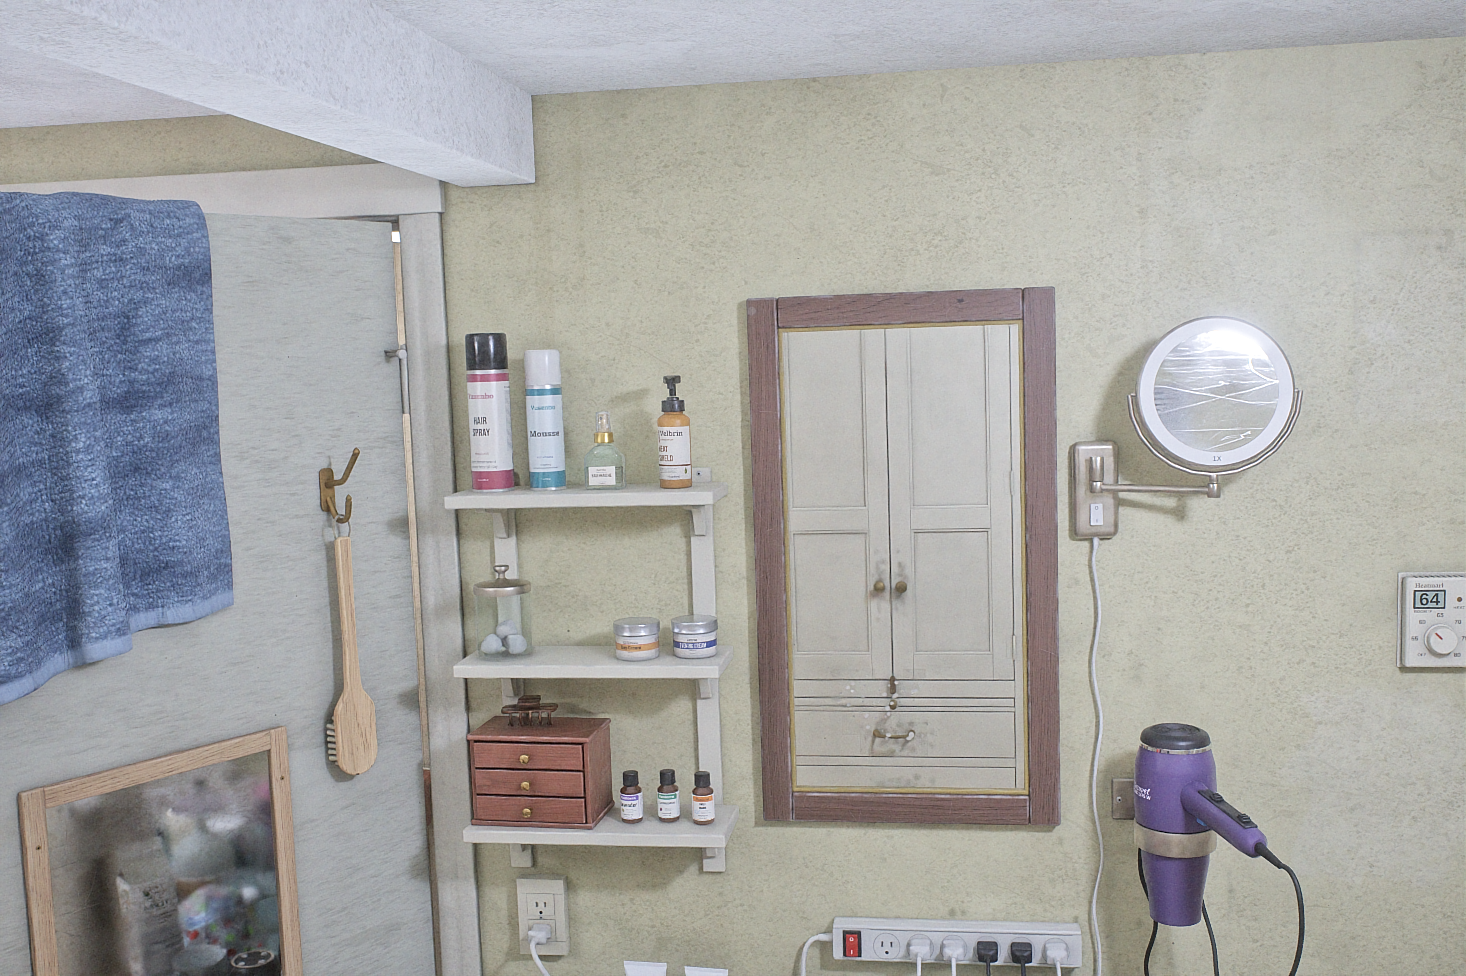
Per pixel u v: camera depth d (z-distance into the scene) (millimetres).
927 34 1659
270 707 1887
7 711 1627
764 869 2030
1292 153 1822
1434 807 1882
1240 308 1852
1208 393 1764
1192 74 1830
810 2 1485
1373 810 1895
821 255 1925
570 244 1975
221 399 1815
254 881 1873
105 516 1644
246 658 1857
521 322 1998
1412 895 1899
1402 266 1817
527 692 2055
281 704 1900
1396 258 1817
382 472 2009
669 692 2023
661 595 2010
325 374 1931
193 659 1800
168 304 1738
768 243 1934
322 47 1305
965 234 1894
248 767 1859
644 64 1778
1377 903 1907
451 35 1581
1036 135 1867
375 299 1988
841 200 1913
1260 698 1901
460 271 2003
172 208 1748
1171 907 1792
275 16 1215
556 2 1448
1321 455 1856
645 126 1942
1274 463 1866
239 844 1853
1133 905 1957
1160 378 1773
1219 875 1934
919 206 1899
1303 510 1867
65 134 2070
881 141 1897
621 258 1967
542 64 1756
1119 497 1900
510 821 1951
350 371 1962
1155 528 1898
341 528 1961
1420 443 1836
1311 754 1899
